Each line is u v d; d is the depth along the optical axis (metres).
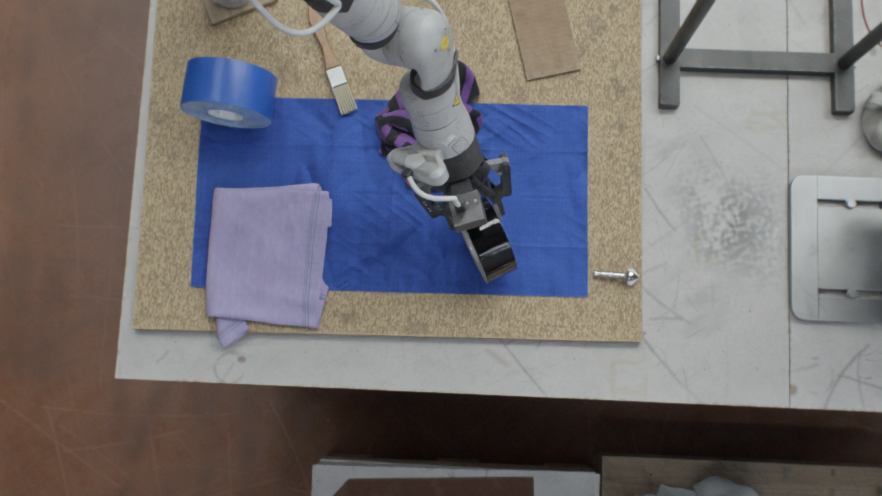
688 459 2.120
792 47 1.522
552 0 1.507
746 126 1.503
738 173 1.492
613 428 2.271
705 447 2.265
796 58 1.498
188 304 1.443
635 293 1.446
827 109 1.507
